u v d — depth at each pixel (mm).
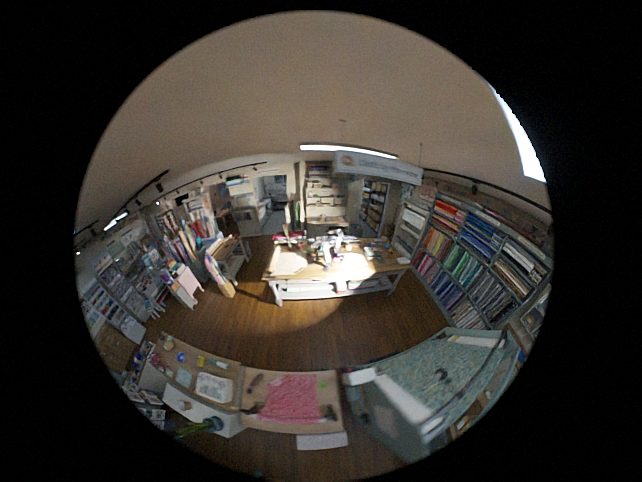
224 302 2103
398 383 438
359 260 1946
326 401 520
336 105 341
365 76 129
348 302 2239
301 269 1778
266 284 2616
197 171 1330
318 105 349
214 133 423
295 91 236
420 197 2574
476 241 1036
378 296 2297
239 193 3611
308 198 3233
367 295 2345
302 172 3067
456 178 1012
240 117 355
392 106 252
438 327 1415
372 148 1074
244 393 504
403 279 2621
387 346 1423
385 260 1926
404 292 2295
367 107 316
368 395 488
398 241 3744
